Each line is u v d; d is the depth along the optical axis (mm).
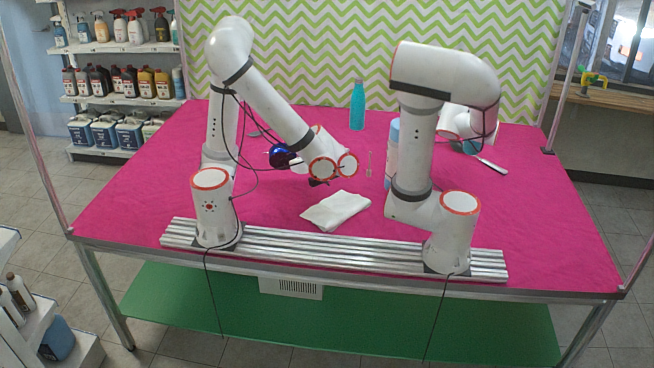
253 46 2067
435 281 1221
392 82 928
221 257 1286
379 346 1593
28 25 2827
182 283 1830
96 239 1332
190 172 1671
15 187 2781
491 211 1499
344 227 1417
